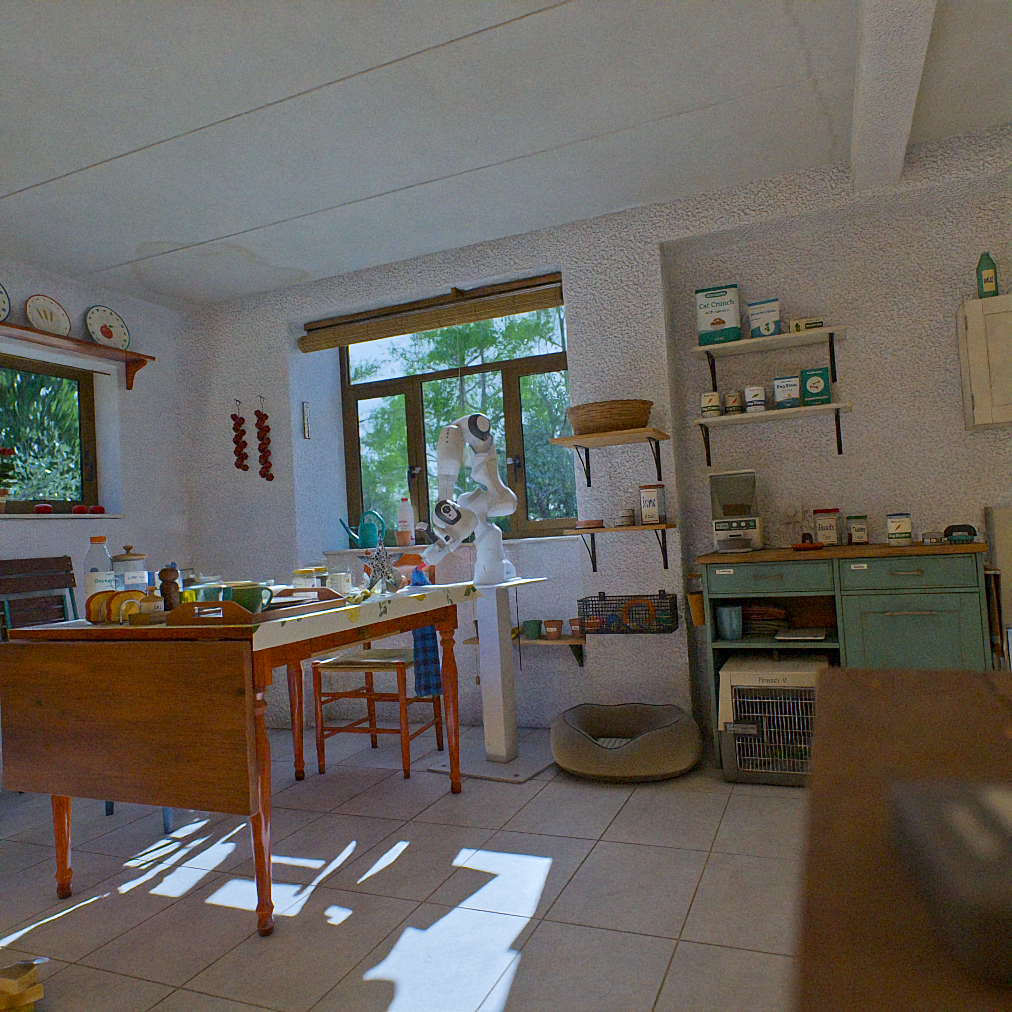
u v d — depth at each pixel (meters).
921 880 0.247
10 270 3.499
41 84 2.245
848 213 3.133
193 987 1.682
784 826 2.362
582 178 3.054
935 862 0.229
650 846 2.275
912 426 3.134
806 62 2.368
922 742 0.419
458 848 2.348
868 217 3.188
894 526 2.755
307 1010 1.573
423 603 2.580
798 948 0.227
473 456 3.264
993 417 2.839
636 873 2.103
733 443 3.409
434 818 2.613
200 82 2.281
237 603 1.951
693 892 1.975
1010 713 0.466
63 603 3.532
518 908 1.947
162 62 2.179
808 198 3.082
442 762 3.220
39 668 2.064
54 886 2.252
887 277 3.178
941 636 2.670
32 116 2.402
